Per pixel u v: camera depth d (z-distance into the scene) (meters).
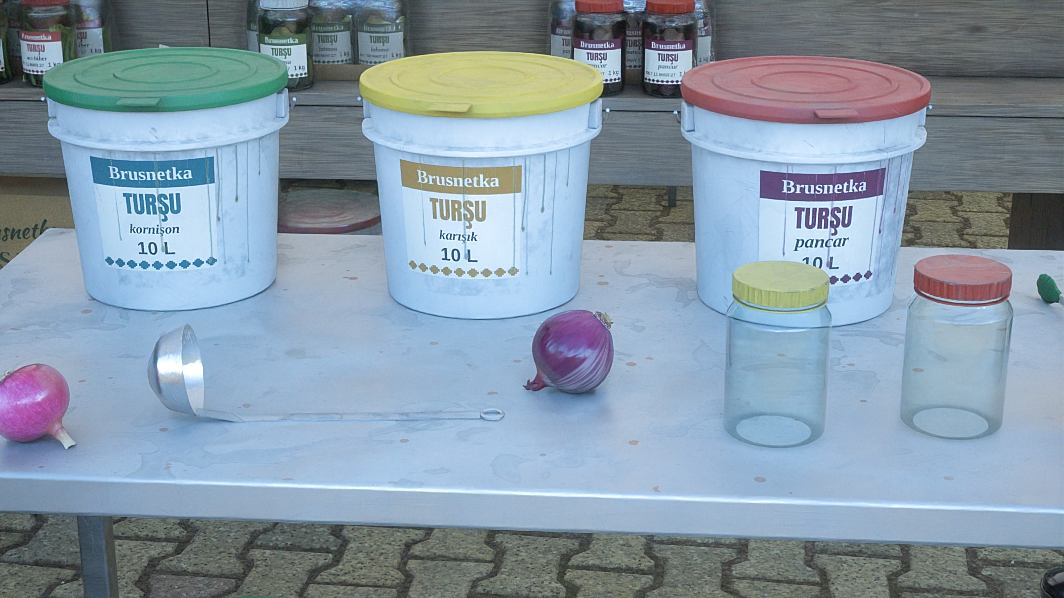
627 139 3.127
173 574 3.013
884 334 1.810
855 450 1.539
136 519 3.201
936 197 5.172
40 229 3.332
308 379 1.697
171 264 1.856
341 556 3.072
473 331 1.821
